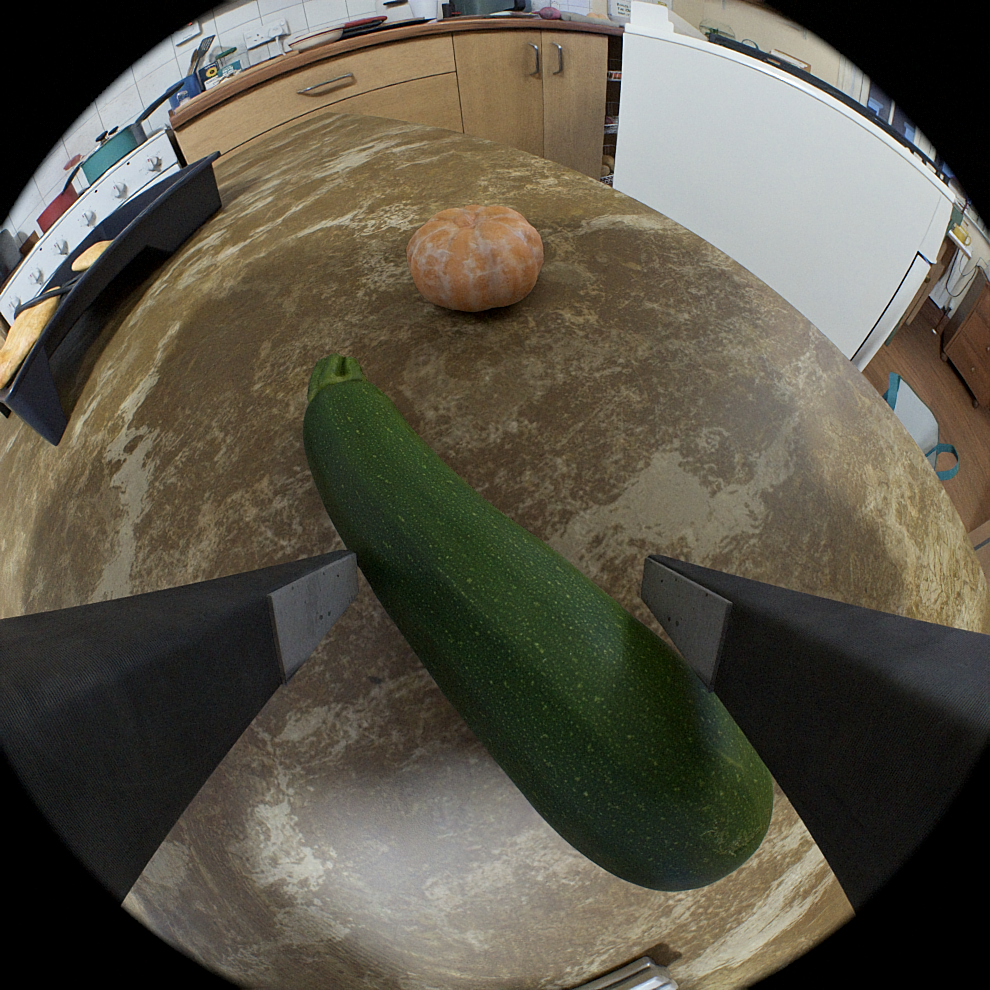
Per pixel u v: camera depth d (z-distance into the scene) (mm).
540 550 95
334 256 212
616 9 820
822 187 348
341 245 217
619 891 82
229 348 187
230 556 138
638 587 126
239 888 78
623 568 129
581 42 661
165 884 67
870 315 467
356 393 121
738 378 158
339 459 109
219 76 439
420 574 92
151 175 444
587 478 142
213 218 289
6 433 216
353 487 105
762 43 753
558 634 79
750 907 65
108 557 141
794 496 134
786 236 475
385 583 97
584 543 133
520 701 75
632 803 58
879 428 144
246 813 96
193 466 157
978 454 874
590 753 65
